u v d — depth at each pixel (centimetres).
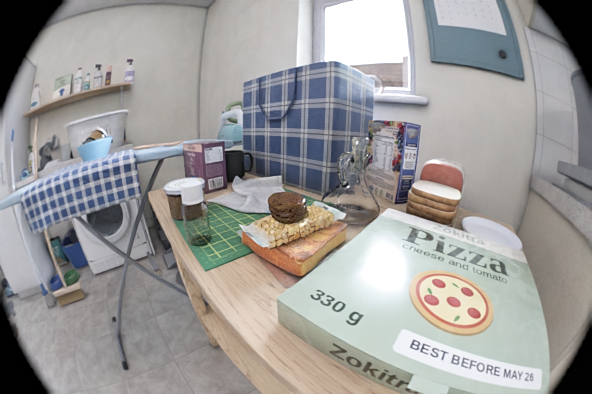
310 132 48.6
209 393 54.8
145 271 69.5
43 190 23.2
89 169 35.6
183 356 69.2
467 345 9.5
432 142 60.2
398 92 72.7
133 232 67.7
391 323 13.2
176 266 131.8
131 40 101.5
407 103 62.0
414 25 47.4
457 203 29.6
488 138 45.0
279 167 59.7
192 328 86.2
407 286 17.0
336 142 45.9
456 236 25.4
